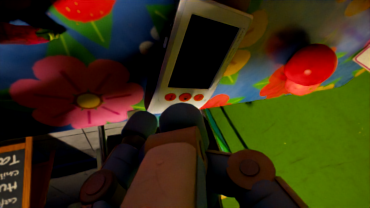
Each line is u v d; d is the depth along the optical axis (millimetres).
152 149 62
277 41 212
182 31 138
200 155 63
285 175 712
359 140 481
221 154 88
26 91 159
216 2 134
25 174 1127
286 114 666
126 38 147
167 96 181
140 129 126
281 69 269
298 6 178
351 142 497
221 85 253
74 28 128
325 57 210
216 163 84
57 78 158
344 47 274
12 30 103
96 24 131
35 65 142
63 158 1787
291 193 65
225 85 256
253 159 79
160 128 88
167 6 136
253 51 213
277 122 709
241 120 916
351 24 231
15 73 143
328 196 575
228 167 80
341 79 381
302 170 641
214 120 1174
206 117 640
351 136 494
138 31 146
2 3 106
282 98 672
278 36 205
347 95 488
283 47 225
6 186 1087
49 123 204
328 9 195
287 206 62
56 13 117
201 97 203
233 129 992
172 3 136
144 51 164
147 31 148
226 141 1077
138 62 172
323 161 571
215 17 140
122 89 196
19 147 1176
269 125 749
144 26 144
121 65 169
